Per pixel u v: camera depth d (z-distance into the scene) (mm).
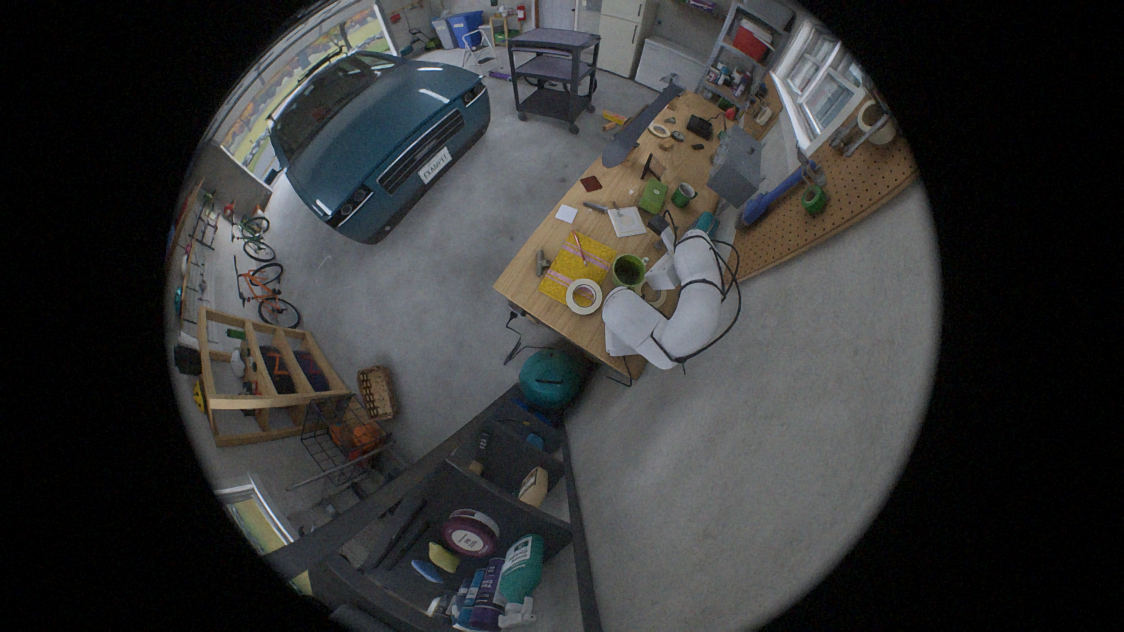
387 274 1838
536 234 927
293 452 810
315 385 1334
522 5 1905
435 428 1580
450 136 1471
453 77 1274
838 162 164
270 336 1432
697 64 1639
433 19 2305
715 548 133
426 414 1602
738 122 1187
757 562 66
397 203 1477
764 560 61
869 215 108
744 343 378
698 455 309
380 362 1678
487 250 1876
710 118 1150
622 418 714
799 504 84
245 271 1417
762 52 532
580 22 2098
